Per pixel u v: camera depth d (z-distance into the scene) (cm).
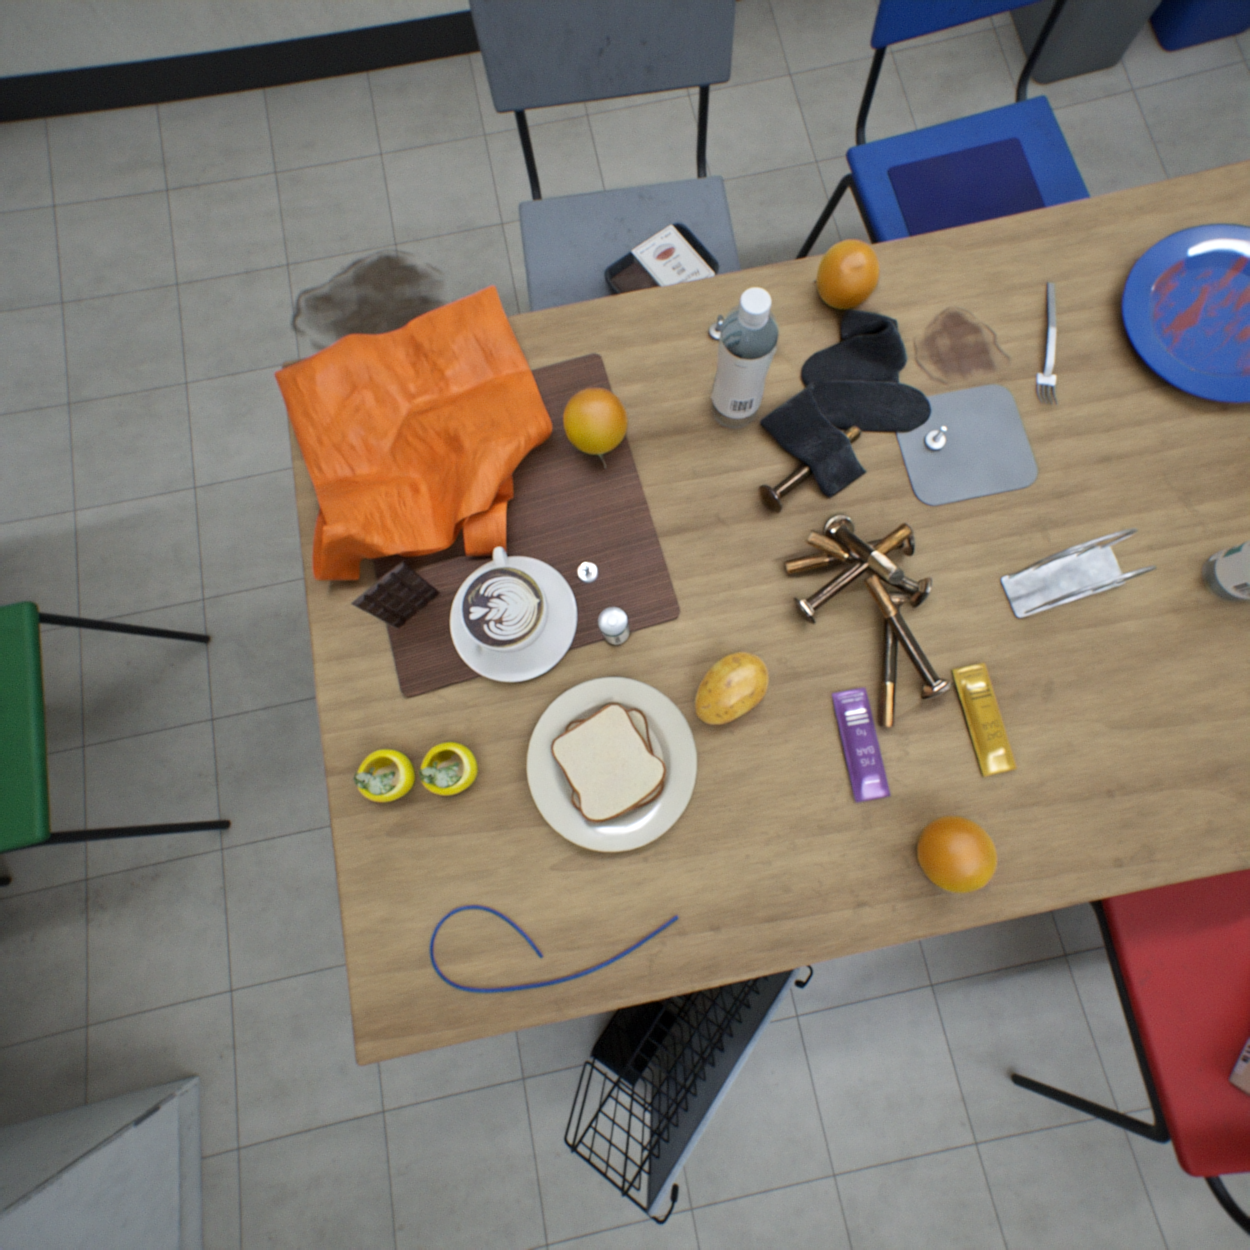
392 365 87.4
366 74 191.8
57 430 170.8
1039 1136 134.6
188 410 171.4
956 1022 138.9
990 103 185.7
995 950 141.6
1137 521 82.2
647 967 72.9
